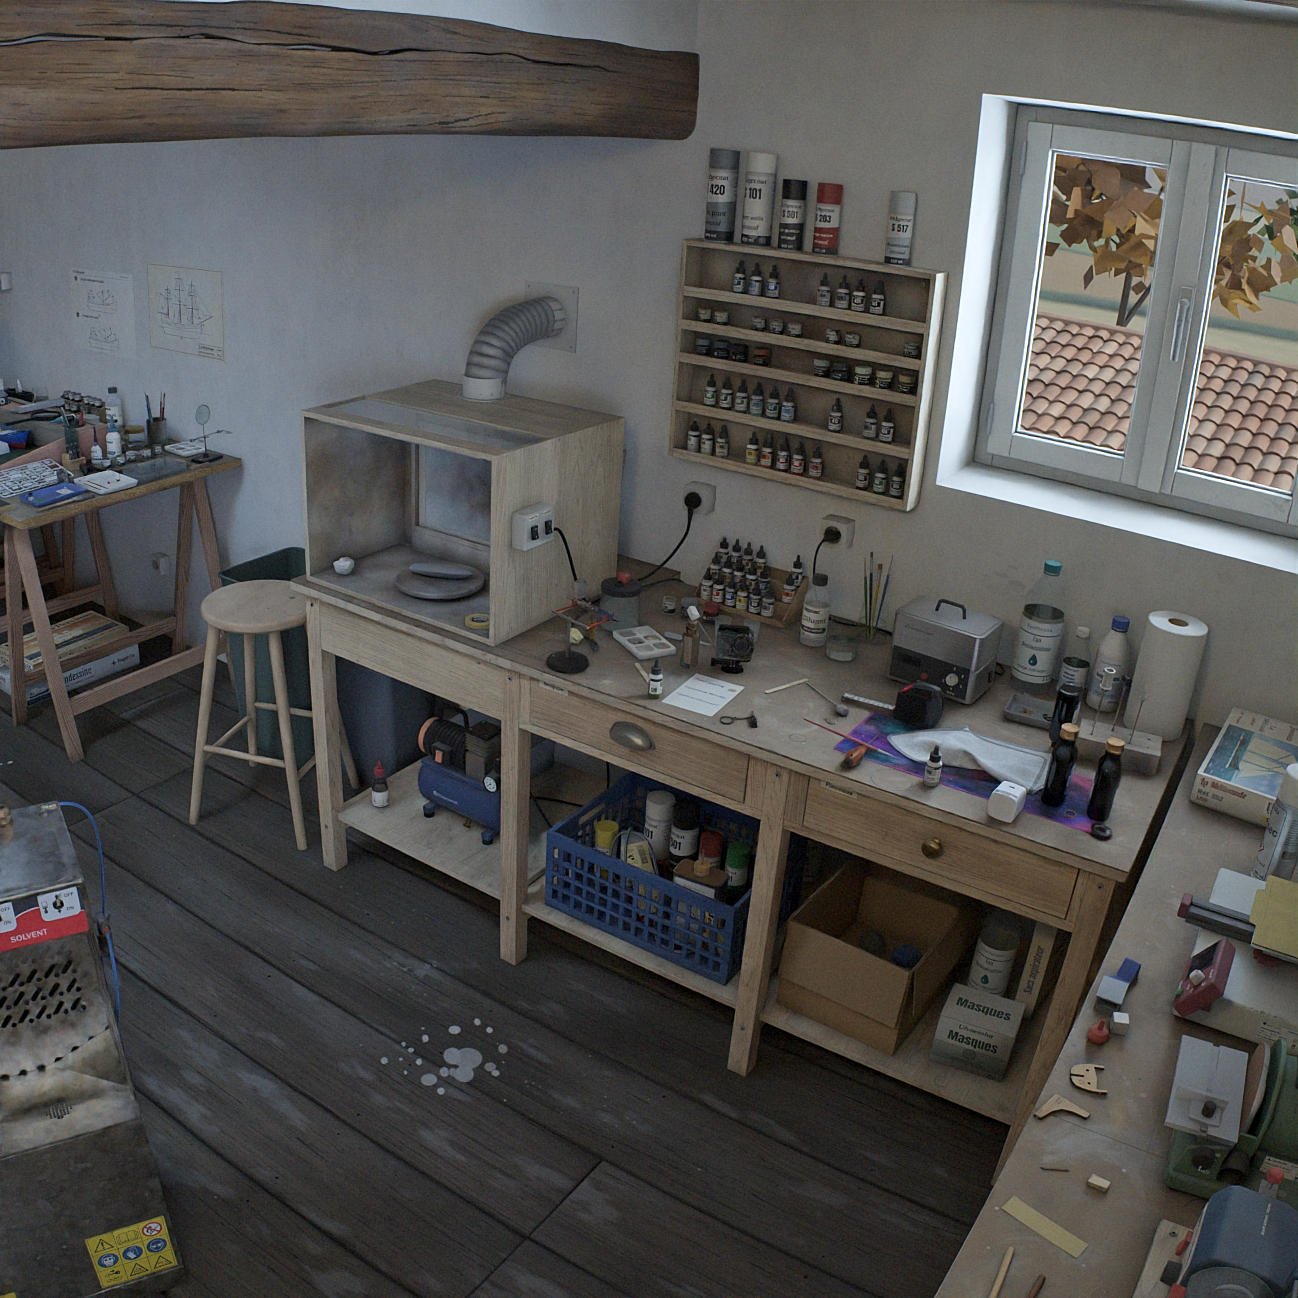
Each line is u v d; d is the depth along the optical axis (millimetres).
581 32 2118
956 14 2119
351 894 2925
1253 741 2069
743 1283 1924
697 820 2677
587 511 2594
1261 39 1826
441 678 2560
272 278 3388
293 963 2661
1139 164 2228
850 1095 2370
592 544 2645
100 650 3740
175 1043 2377
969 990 2264
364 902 2899
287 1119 2216
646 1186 2127
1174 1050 1397
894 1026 2200
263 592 3100
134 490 3359
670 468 2815
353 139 3058
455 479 2762
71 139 1347
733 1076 2415
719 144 2489
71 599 4110
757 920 2266
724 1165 2184
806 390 2552
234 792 3319
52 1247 1646
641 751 2302
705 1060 2457
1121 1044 1410
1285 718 2168
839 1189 2131
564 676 2325
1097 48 1995
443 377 3127
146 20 1369
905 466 2476
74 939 1778
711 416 2624
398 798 3043
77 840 3030
